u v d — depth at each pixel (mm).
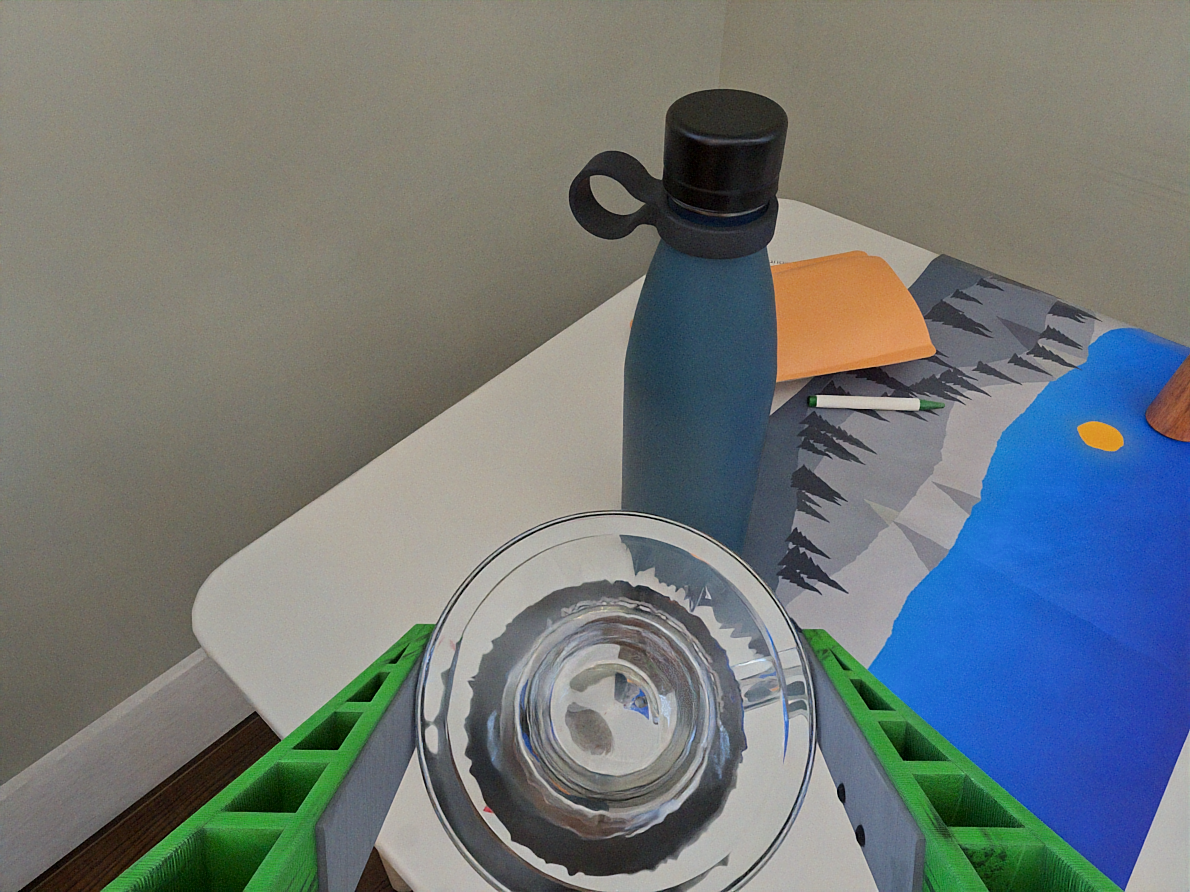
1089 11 717
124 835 852
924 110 864
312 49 627
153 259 617
